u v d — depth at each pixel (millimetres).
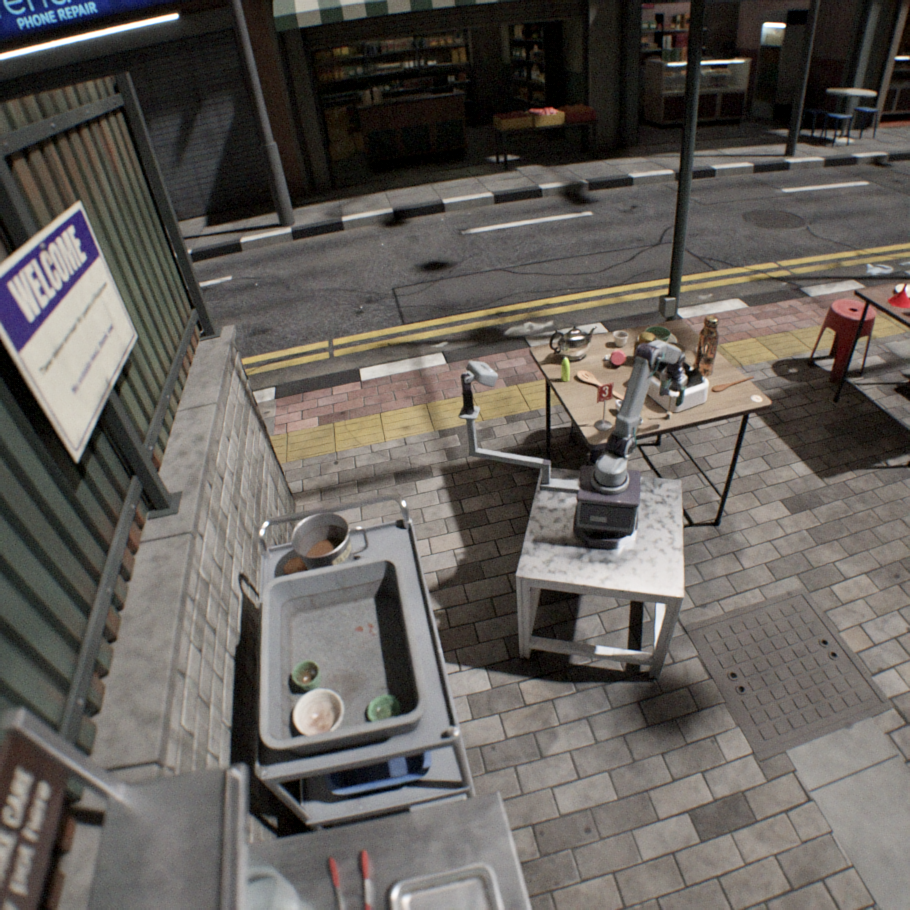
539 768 1915
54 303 1110
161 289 1964
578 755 1935
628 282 4800
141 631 1234
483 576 2615
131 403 1547
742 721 1942
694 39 2876
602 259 5226
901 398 3260
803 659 2095
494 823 1055
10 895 529
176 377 1917
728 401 2226
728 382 2325
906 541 2447
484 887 962
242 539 1991
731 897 1521
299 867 1014
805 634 2173
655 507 2078
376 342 4408
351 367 4154
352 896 968
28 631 905
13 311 958
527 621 2069
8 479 945
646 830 1707
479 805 1086
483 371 1767
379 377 4019
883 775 1712
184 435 1824
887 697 1917
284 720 1249
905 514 2570
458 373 3950
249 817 1388
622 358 2451
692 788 1790
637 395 1744
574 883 1613
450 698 1288
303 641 1463
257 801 1473
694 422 2152
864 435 3043
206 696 1353
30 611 924
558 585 1890
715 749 1880
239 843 707
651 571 1861
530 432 3382
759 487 2840
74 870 843
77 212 1267
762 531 2619
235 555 1874
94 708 1049
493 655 2294
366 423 3618
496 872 983
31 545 992
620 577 1858
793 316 4142
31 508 997
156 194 1982
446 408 3648
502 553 2708
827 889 1496
